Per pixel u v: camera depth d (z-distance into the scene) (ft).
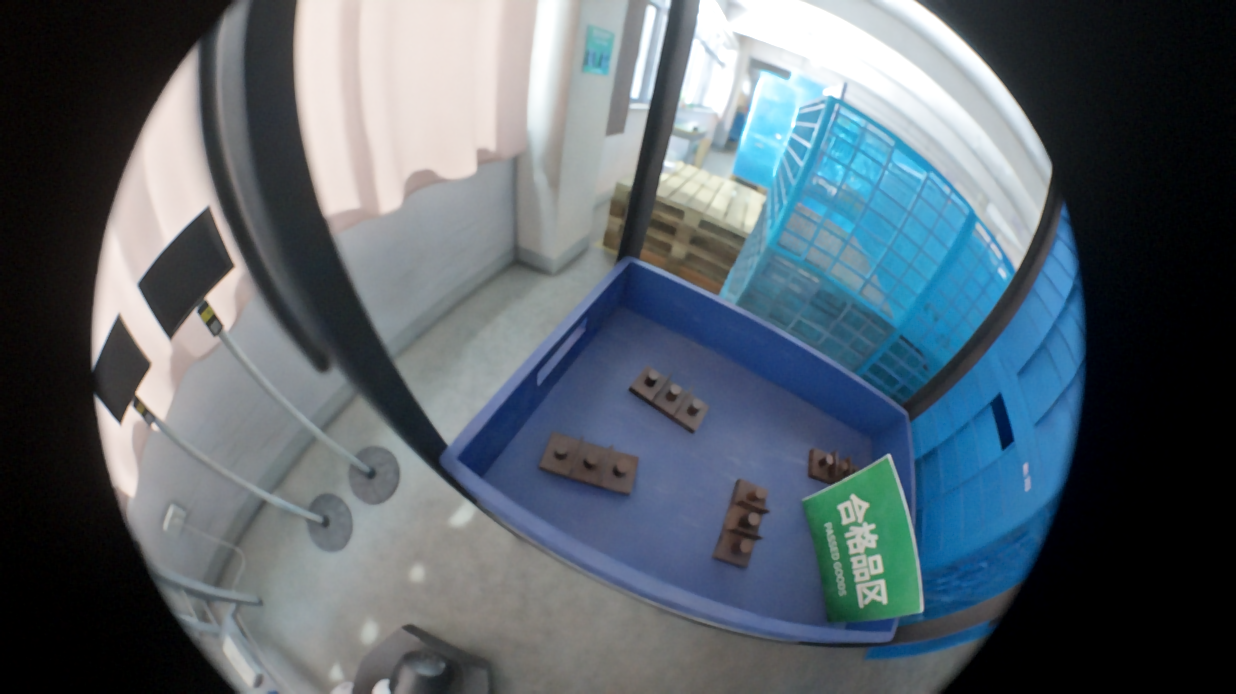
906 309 1.733
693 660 2.154
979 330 0.609
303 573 1.980
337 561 2.310
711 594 0.839
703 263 6.425
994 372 0.604
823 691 1.279
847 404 1.320
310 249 0.280
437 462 0.837
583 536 0.974
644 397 1.361
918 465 1.107
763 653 2.092
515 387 0.990
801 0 3.226
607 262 6.753
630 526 1.014
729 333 1.507
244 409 1.997
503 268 6.164
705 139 8.724
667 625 2.507
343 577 2.200
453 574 2.661
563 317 5.479
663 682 1.957
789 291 2.399
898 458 1.008
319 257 0.298
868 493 0.738
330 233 0.299
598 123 4.593
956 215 1.042
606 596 2.742
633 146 8.623
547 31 2.810
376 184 2.307
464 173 3.262
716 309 1.458
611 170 8.218
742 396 1.459
